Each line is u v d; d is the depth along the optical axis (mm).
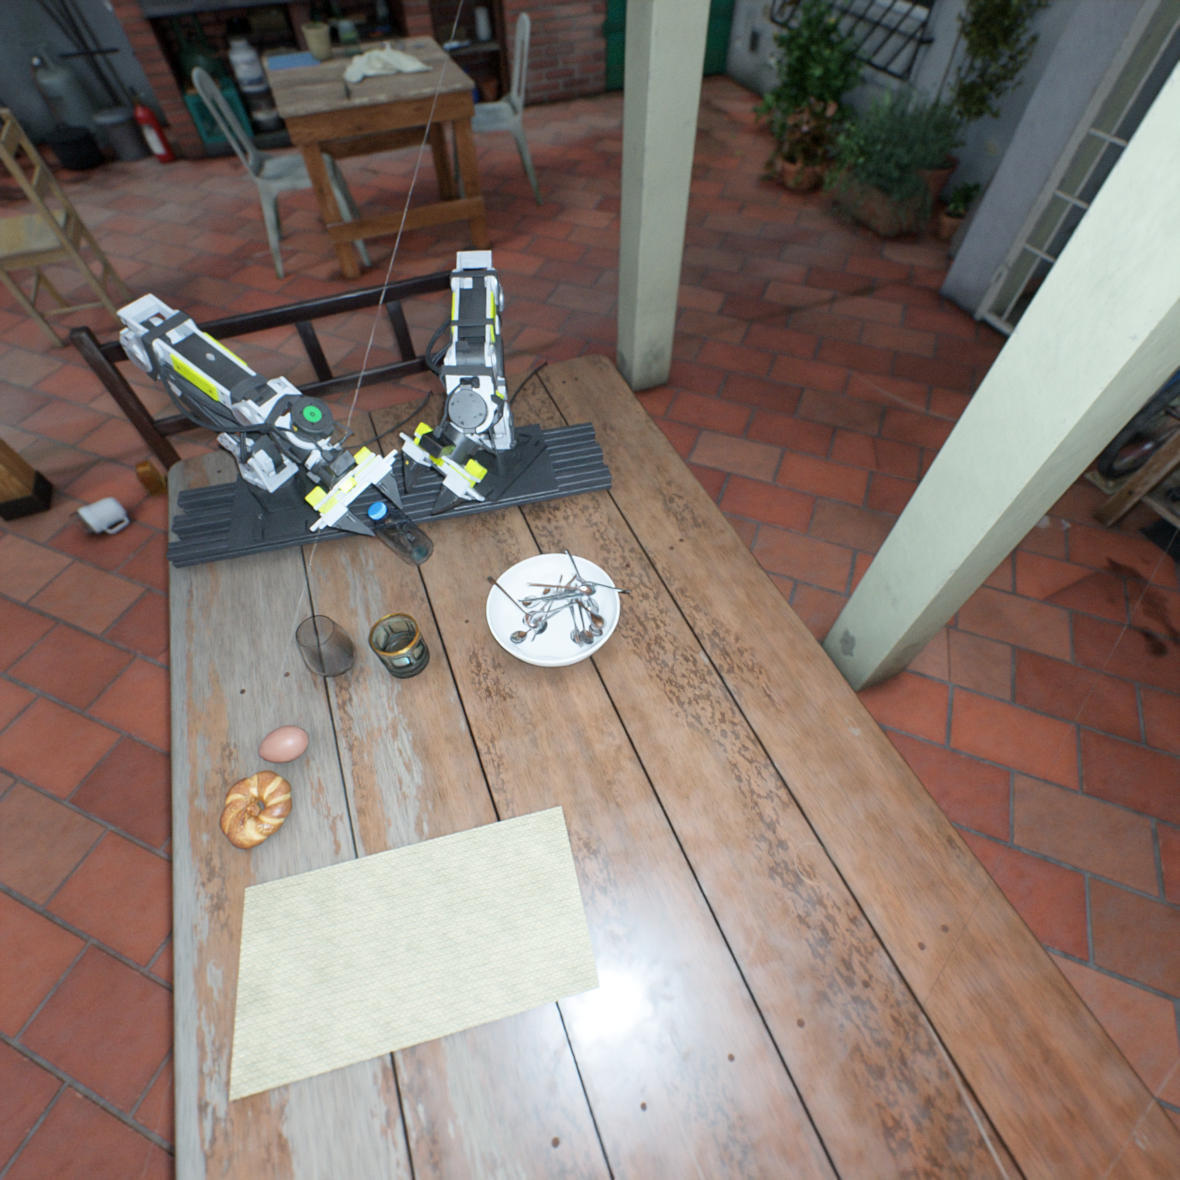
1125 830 1672
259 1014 804
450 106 3007
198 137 4386
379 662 1114
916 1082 758
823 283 3354
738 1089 755
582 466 1389
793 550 2260
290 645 1137
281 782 960
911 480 2467
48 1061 1411
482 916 867
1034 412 1088
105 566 2260
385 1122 742
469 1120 742
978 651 2002
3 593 2194
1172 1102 1342
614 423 1493
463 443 1054
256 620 1170
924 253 3530
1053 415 1059
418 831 940
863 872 897
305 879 898
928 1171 711
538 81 4930
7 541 2337
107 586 2205
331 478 1041
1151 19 2141
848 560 2229
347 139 3627
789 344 3023
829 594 2142
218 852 926
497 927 858
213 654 1128
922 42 3633
